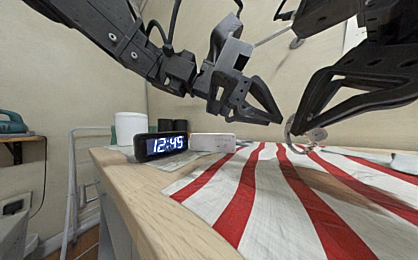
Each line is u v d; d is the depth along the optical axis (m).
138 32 0.119
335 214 0.086
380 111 0.315
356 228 0.076
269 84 0.469
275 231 0.071
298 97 0.410
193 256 0.060
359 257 0.062
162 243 0.067
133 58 0.121
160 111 1.119
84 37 0.915
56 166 0.786
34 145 0.728
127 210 0.103
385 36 0.075
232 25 0.129
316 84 0.099
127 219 0.103
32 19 0.757
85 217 0.899
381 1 0.058
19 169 0.698
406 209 0.097
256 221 0.078
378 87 0.101
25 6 0.748
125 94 1.130
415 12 0.065
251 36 0.511
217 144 0.295
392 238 0.073
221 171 0.167
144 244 0.076
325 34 0.369
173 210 0.092
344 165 0.183
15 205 0.662
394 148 0.307
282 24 0.438
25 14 0.744
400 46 0.071
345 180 0.136
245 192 0.112
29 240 0.667
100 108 0.966
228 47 0.075
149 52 0.128
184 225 0.077
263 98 0.119
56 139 0.786
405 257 0.064
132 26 0.115
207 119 0.706
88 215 0.912
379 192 0.116
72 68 0.853
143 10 1.252
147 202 0.103
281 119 0.131
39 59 0.756
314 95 0.103
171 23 0.109
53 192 0.781
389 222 0.084
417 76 0.067
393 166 0.173
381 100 0.075
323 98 0.125
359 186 0.125
